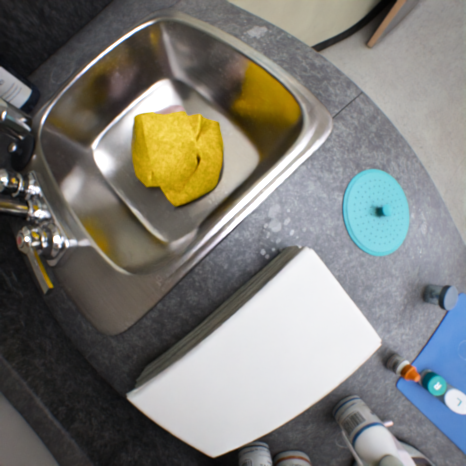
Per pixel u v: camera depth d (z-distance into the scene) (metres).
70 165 0.311
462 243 0.240
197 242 0.236
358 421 0.174
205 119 0.382
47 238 0.197
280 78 0.244
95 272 0.235
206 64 0.322
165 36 0.292
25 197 0.209
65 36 0.246
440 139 1.069
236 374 0.170
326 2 0.653
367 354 0.171
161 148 0.341
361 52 1.090
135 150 0.356
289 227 0.240
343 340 0.171
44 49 0.241
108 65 0.279
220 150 0.371
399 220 0.237
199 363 0.170
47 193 0.228
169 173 0.360
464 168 1.063
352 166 0.243
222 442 0.166
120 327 0.232
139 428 0.195
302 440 0.228
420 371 0.229
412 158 0.244
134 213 0.385
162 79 0.391
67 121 0.302
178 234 0.387
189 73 0.372
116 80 0.324
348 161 0.243
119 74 0.317
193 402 0.168
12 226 0.239
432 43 1.098
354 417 0.183
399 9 0.880
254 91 0.297
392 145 0.244
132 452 0.157
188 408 0.168
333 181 0.242
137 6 0.254
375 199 0.238
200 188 0.368
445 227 0.241
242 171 0.392
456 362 0.230
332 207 0.241
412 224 0.240
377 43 1.096
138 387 0.170
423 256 0.239
